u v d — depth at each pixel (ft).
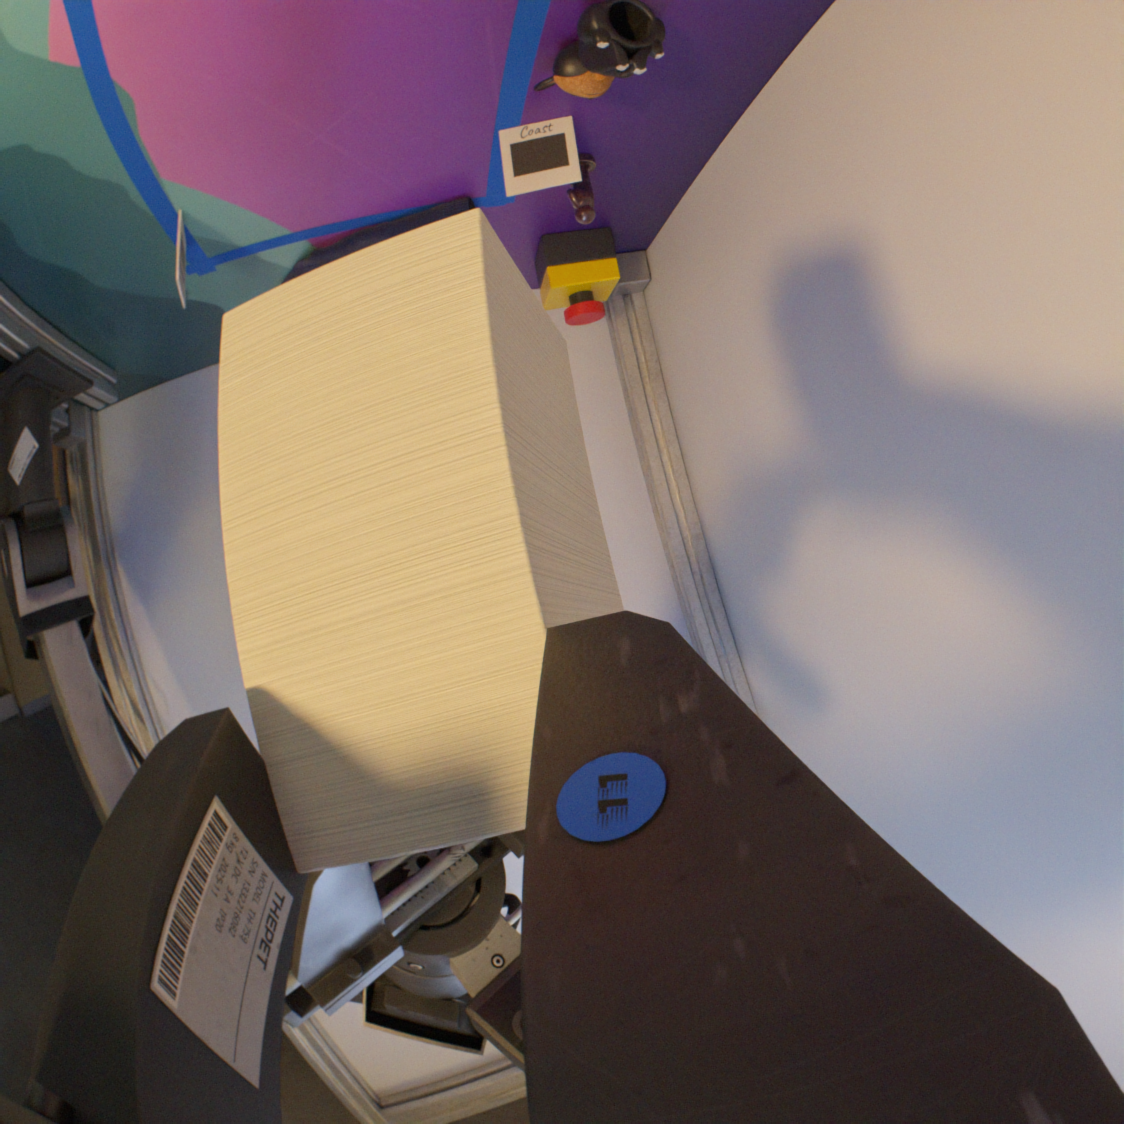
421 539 0.243
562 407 0.377
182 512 1.426
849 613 1.683
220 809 0.165
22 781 1.486
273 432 0.233
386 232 1.298
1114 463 0.934
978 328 1.071
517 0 0.807
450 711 0.234
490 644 0.243
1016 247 0.961
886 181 1.141
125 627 1.217
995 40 0.863
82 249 0.565
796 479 1.715
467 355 0.259
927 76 0.987
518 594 0.248
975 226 1.011
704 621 2.417
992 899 1.528
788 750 0.183
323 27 0.621
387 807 0.220
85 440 1.073
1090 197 0.835
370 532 0.238
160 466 1.368
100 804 0.636
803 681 2.054
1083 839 1.198
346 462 0.240
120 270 0.748
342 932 0.368
